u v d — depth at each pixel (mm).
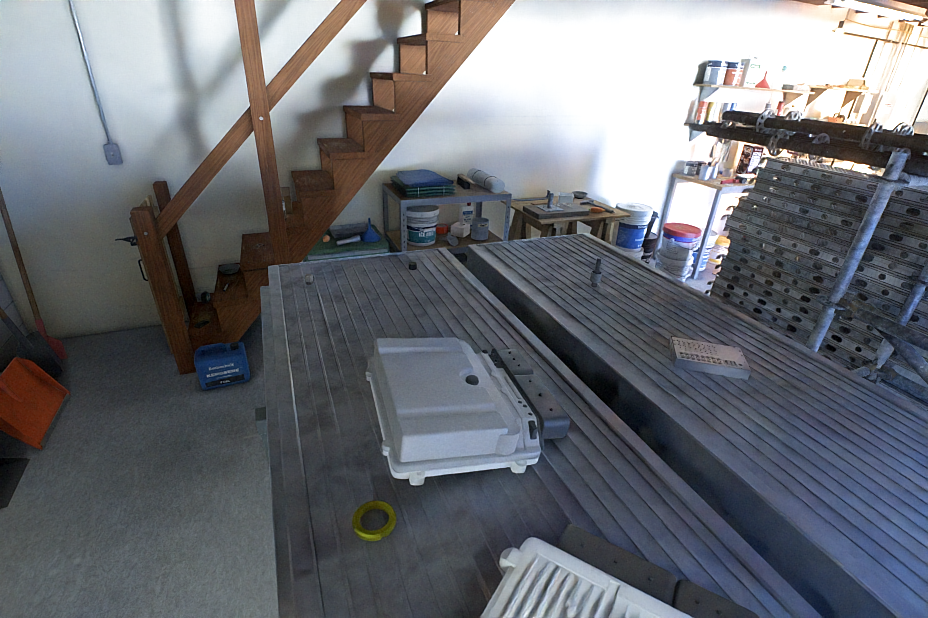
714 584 536
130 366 2793
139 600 1570
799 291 2713
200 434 2308
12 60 2322
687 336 1064
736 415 816
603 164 4060
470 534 588
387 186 3285
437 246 3280
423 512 615
